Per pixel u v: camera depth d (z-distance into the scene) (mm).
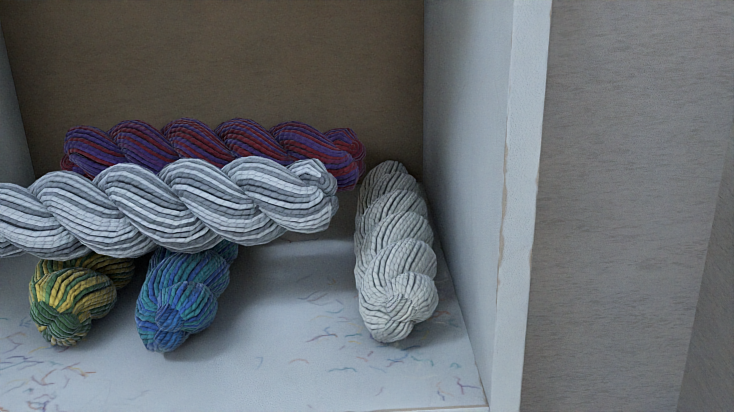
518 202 365
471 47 432
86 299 468
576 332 834
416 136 713
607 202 767
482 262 423
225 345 480
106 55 667
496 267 384
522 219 369
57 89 678
